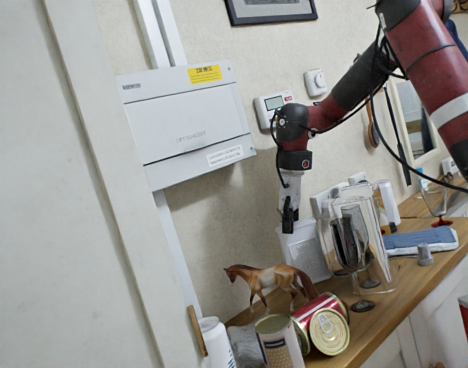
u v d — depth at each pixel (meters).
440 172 2.055
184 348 0.536
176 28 1.104
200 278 1.109
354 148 1.612
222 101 1.078
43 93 0.463
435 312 1.095
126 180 0.507
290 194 1.170
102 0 1.007
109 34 1.010
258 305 1.190
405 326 0.982
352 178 1.549
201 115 1.031
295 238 1.210
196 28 1.180
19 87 0.448
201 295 1.106
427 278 1.056
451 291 1.147
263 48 1.344
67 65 0.475
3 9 0.445
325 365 0.826
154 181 0.938
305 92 1.457
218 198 1.172
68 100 0.480
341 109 1.199
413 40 0.839
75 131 0.481
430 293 1.072
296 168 1.143
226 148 1.079
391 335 0.942
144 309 0.510
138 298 0.511
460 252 1.173
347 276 1.208
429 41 0.821
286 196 1.178
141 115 0.926
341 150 1.558
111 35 1.013
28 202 0.443
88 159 0.488
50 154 0.462
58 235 0.459
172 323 0.528
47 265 0.449
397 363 0.961
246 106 1.273
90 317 0.472
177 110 0.988
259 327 0.821
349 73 1.146
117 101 0.509
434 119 0.833
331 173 1.506
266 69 1.344
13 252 0.429
